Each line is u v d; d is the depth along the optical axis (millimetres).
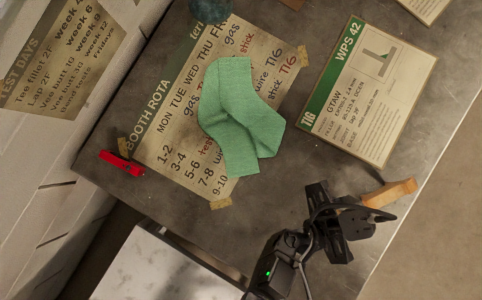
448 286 1592
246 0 863
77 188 1029
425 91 856
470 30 861
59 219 1036
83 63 669
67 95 681
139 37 842
